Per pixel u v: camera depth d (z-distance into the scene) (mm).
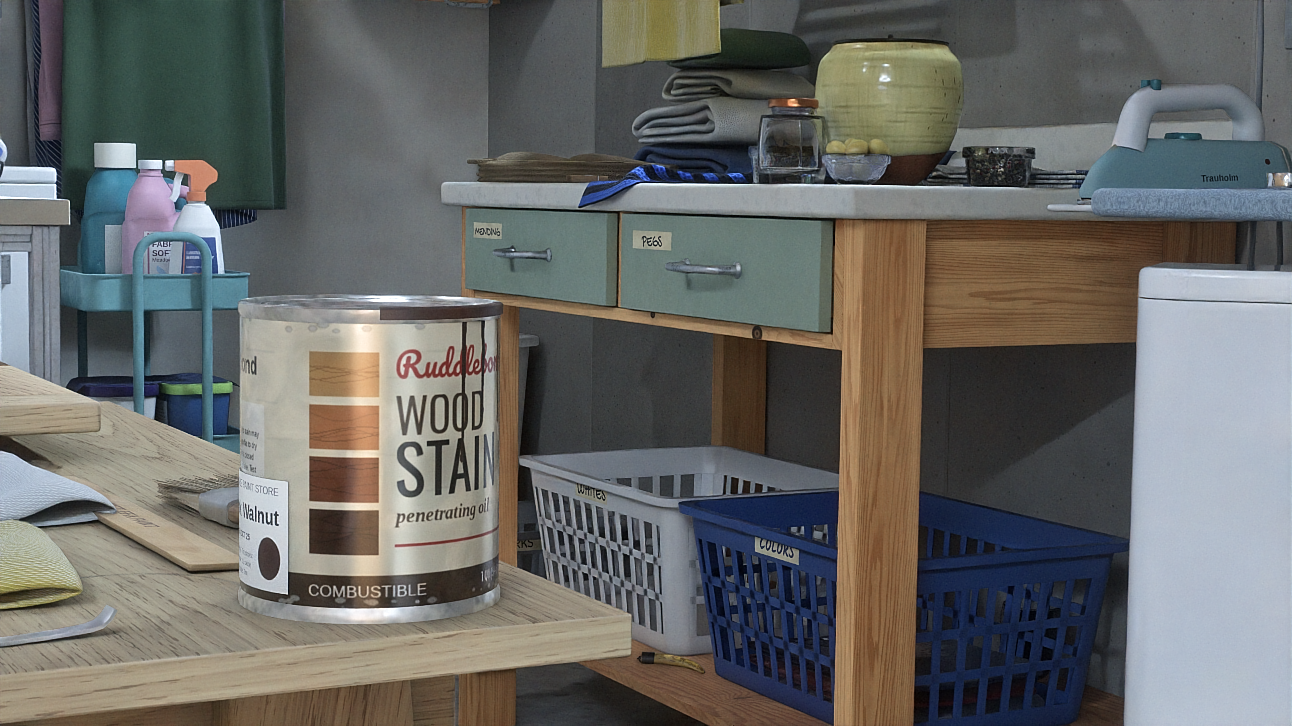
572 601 850
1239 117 2338
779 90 3244
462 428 814
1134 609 1528
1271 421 1469
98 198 3755
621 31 3107
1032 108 2919
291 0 4384
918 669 2676
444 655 790
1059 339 2491
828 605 2555
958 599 2882
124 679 732
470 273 3244
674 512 2915
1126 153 2260
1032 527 2757
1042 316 2476
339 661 770
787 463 3307
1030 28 2918
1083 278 2501
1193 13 2628
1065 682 2848
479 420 823
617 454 3416
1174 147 2274
